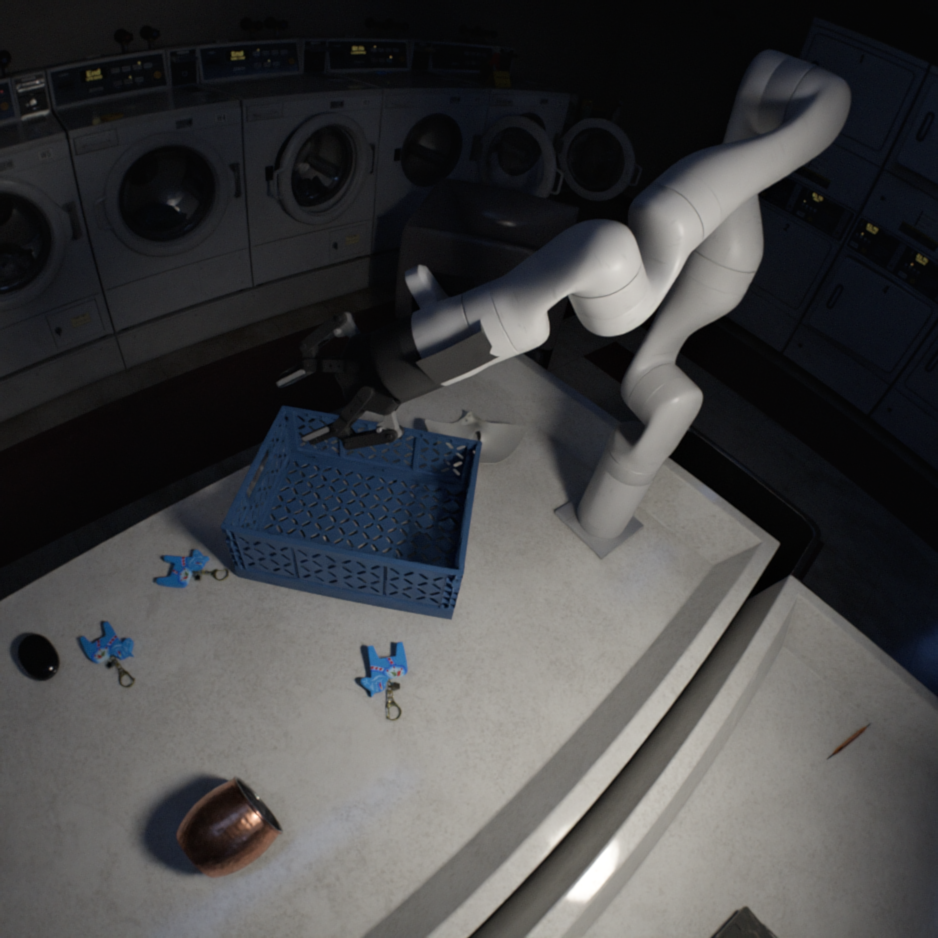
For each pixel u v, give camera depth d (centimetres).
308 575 78.7
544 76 379.8
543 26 342.9
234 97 183.0
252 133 191.5
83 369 204.4
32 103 154.7
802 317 308.0
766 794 66.0
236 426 209.3
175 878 48.0
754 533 90.0
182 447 197.0
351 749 63.5
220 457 197.2
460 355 45.7
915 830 62.2
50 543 157.2
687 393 69.8
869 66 205.8
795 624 82.6
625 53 400.3
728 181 41.6
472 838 58.1
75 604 67.8
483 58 296.5
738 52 334.8
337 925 48.7
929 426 266.8
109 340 206.1
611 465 82.5
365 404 51.9
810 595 82.3
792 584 83.4
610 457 82.3
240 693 65.4
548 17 339.2
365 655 72.7
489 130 262.0
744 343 331.6
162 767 56.5
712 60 352.6
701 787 66.1
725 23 328.7
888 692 74.0
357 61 247.1
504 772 64.7
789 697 77.4
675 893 55.8
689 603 85.9
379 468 93.3
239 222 215.4
